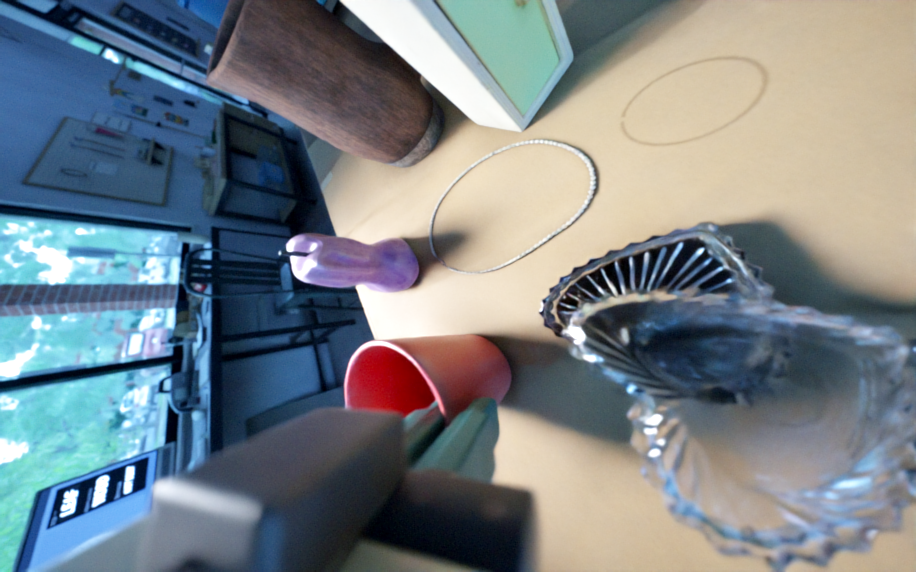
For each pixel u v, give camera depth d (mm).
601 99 181
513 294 209
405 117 237
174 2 5095
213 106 3765
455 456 84
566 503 169
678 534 134
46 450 8967
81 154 2110
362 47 200
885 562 98
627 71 172
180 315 1697
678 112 152
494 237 226
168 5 5103
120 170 2222
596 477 160
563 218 189
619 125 172
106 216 1969
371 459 53
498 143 234
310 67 182
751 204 129
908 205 102
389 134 243
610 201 170
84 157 2109
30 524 970
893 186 105
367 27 432
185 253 2203
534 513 52
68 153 2054
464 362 158
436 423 113
